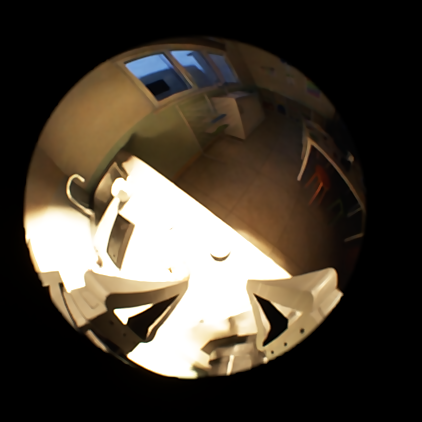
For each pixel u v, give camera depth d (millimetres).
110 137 698
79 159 511
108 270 337
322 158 736
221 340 87
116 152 858
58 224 179
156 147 1164
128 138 863
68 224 297
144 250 309
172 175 1564
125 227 341
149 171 447
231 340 77
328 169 620
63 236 196
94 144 588
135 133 882
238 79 826
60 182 288
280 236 893
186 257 261
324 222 585
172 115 1007
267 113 1706
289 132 1261
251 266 202
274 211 1013
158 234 313
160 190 376
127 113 644
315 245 591
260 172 1232
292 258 727
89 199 759
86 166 639
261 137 1437
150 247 306
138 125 841
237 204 1200
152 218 343
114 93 290
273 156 1238
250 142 1466
